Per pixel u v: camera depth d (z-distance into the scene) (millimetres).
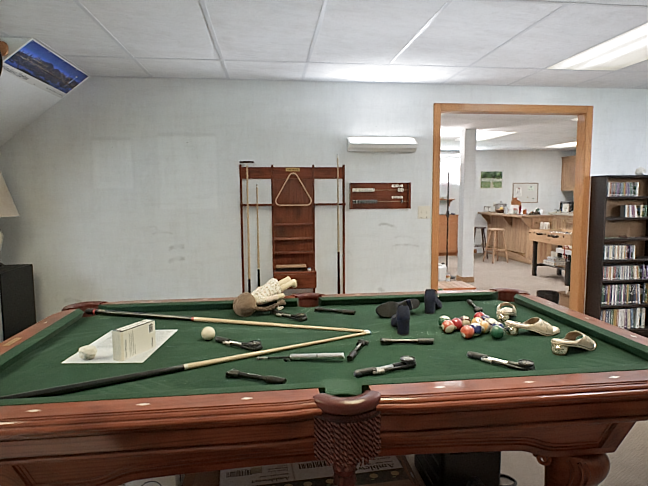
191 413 1264
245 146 4023
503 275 7915
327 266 4209
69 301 3967
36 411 1260
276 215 4099
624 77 3978
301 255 4159
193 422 1247
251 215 4084
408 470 2044
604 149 4426
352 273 4243
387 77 3927
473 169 7172
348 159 4141
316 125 4079
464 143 7132
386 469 2006
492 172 10759
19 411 1261
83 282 3967
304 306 2692
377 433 1337
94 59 3353
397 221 4248
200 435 1284
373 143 4041
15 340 1875
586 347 1819
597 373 1500
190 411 1269
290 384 1429
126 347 1768
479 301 2683
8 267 3609
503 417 1390
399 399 1338
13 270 3502
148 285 4034
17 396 1397
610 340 1892
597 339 1979
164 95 3904
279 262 4141
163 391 1384
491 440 1626
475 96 4227
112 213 3943
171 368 1628
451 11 2507
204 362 1688
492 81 4092
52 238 3903
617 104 4399
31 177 3839
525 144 9495
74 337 2052
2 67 2846
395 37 2918
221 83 3950
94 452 1257
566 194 11033
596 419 1426
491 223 10661
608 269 4522
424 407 1324
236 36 2882
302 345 1894
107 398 1336
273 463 1539
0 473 1423
